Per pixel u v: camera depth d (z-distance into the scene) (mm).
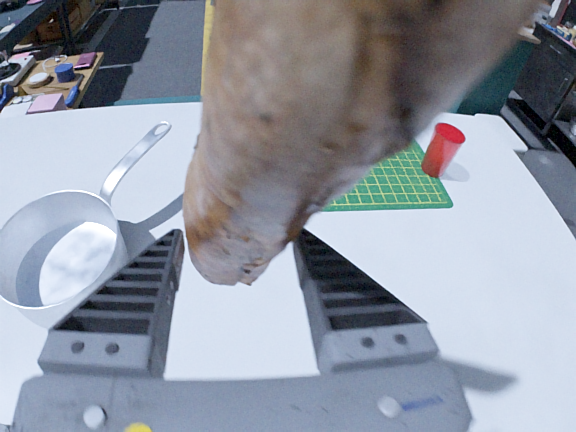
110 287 122
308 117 50
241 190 84
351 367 104
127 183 604
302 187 73
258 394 84
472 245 599
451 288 534
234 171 77
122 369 93
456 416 81
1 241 417
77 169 615
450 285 537
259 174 72
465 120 900
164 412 77
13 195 555
